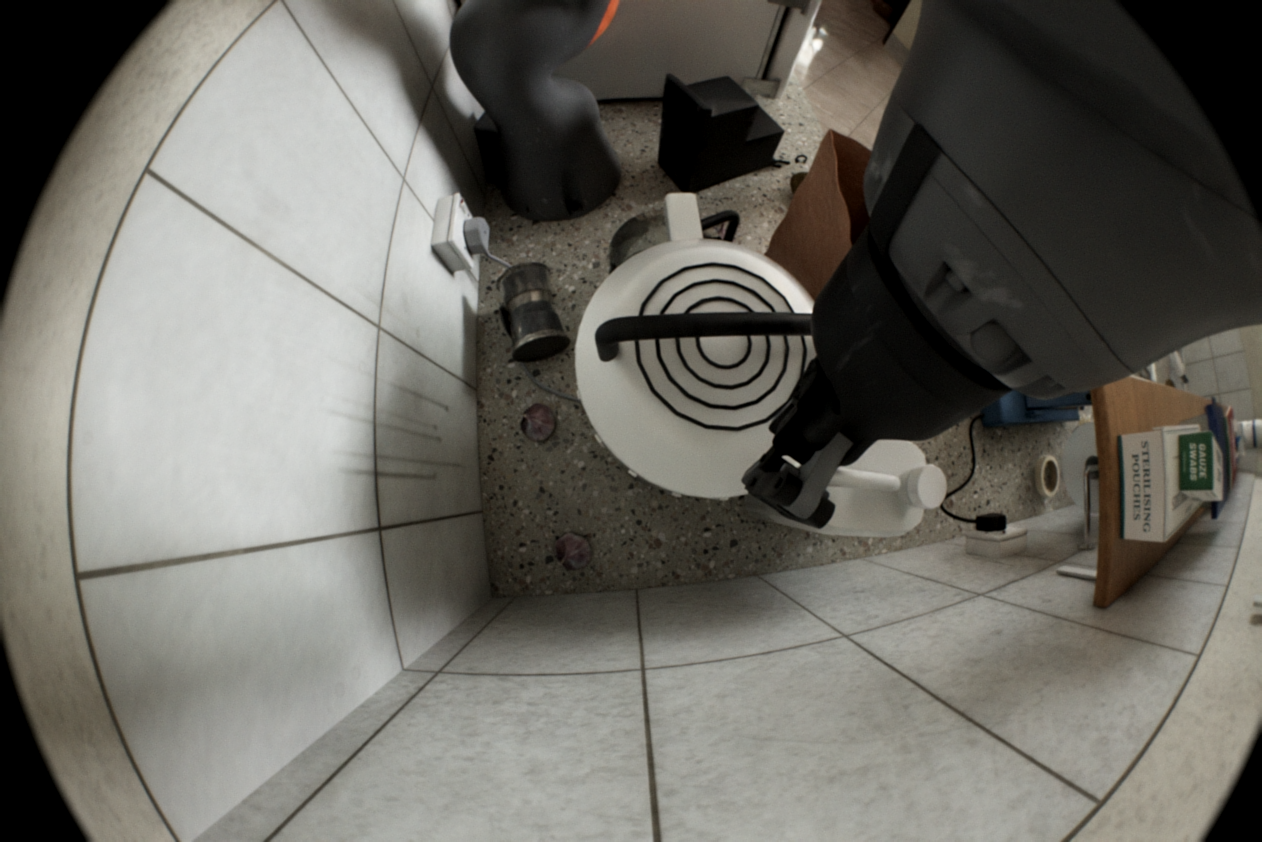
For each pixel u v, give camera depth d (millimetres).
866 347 112
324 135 193
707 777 186
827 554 657
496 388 644
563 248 656
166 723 70
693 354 288
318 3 92
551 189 585
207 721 100
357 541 298
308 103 156
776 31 447
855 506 414
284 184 169
